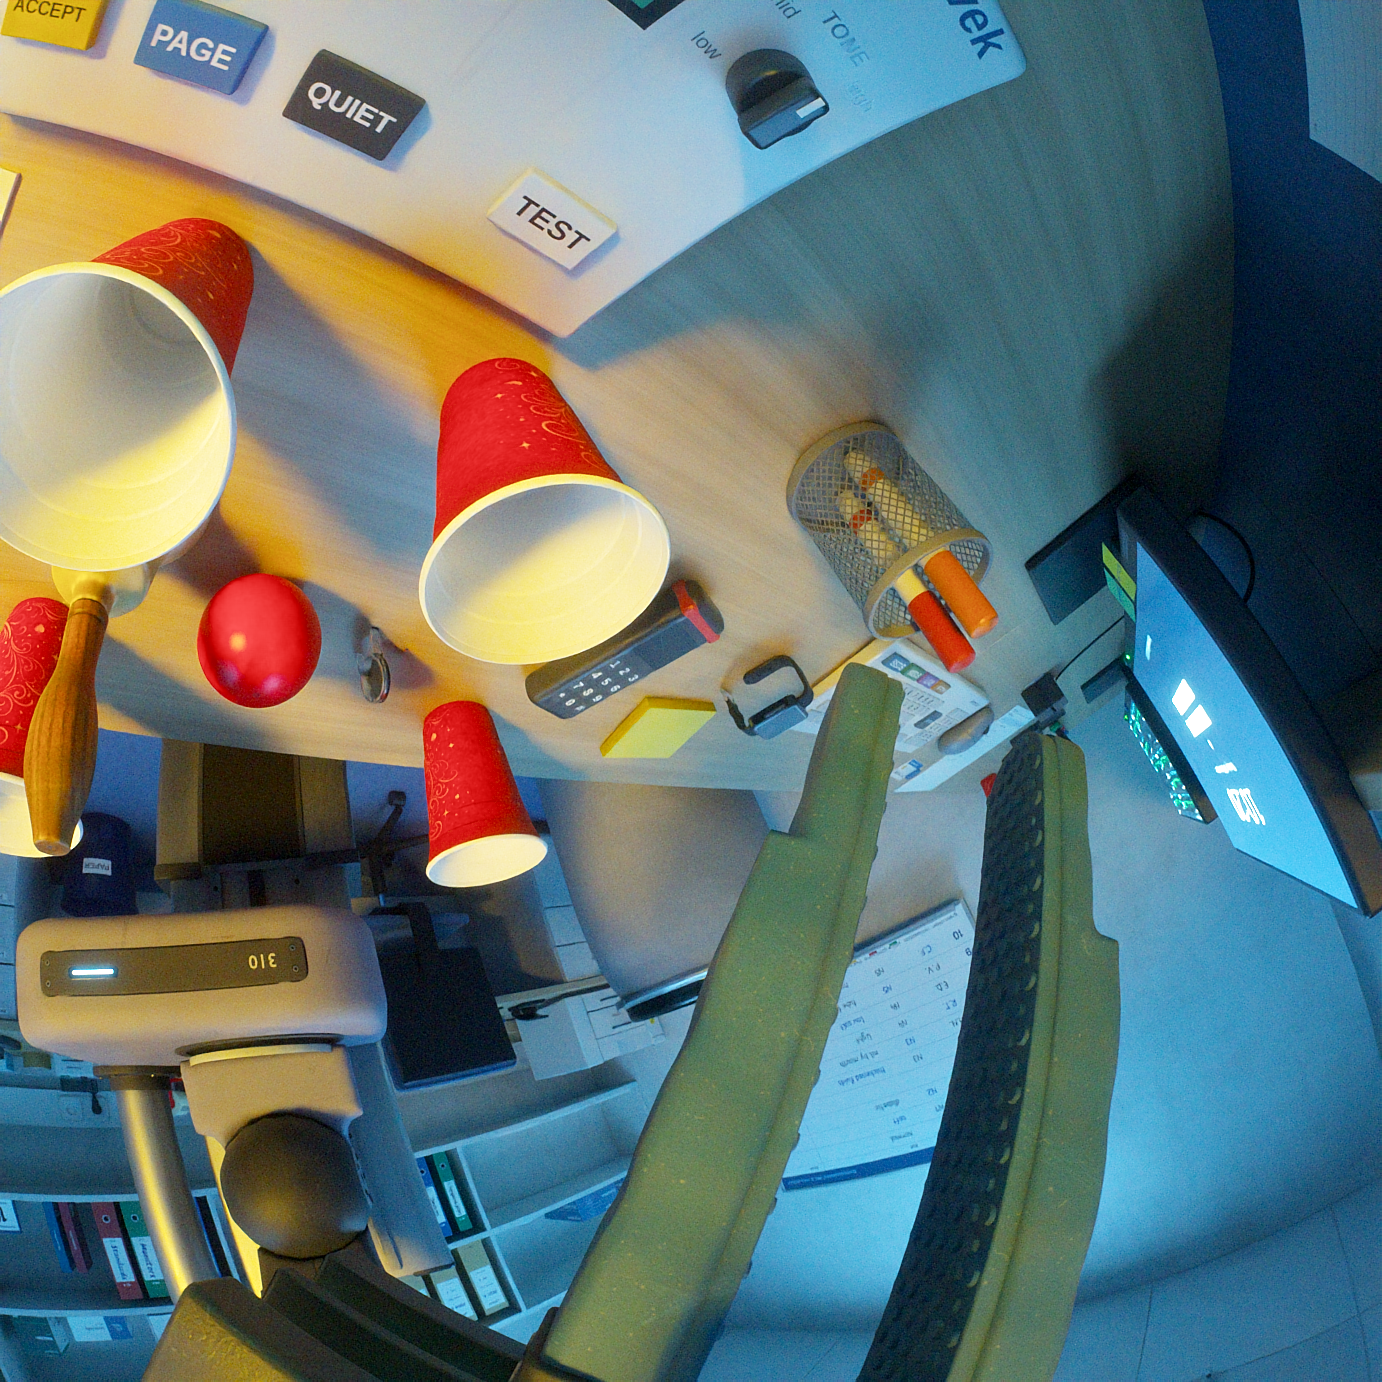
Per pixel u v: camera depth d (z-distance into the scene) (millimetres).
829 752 94
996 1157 55
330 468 222
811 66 94
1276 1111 841
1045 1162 51
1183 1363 474
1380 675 335
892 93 98
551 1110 2118
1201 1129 987
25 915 954
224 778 502
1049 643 776
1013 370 309
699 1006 75
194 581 230
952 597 275
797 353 261
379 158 106
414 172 116
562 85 98
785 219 198
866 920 1874
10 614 171
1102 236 227
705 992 72
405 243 141
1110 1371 615
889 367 284
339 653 315
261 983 272
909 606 315
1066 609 655
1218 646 295
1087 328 290
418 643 336
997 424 349
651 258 161
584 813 1275
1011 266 240
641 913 1149
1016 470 400
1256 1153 834
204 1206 1114
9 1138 720
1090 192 200
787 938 72
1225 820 574
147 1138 271
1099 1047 61
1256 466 426
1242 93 114
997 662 748
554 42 85
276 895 472
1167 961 1214
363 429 215
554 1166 2137
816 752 107
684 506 326
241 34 55
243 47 59
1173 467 480
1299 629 522
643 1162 53
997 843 103
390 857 2260
